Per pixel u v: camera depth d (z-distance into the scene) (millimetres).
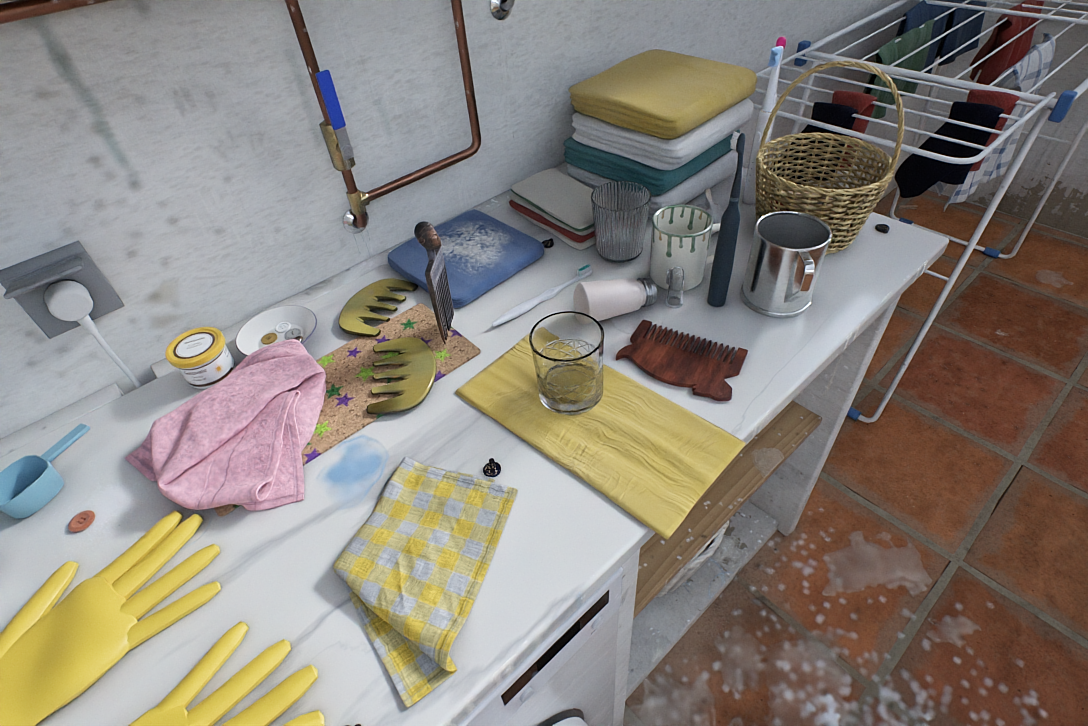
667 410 675
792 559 1459
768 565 1452
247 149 757
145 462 676
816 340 743
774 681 1266
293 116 775
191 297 801
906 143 2491
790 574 1432
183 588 564
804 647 1311
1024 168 2347
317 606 541
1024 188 2381
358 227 902
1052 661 1255
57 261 654
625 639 860
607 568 550
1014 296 2096
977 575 1399
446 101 917
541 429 667
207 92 697
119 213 697
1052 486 1550
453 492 614
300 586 556
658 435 651
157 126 680
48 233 660
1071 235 2328
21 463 653
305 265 892
